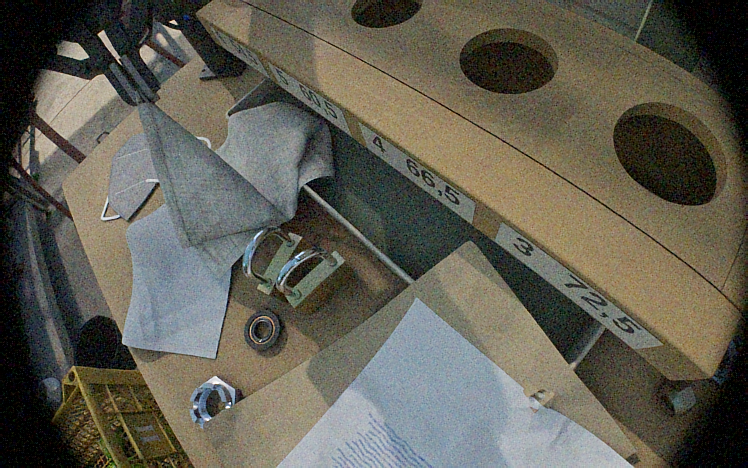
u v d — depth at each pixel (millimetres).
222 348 318
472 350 248
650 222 157
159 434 645
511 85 307
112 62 214
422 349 272
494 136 194
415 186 334
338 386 285
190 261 349
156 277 342
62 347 1141
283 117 374
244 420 280
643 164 257
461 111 204
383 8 352
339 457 262
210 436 266
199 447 285
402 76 224
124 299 363
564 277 172
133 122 485
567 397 218
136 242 344
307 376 292
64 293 1487
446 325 258
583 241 161
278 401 287
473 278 247
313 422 277
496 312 238
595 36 208
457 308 252
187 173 267
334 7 271
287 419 281
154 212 365
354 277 320
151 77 227
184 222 298
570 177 175
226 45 326
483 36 230
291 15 279
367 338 293
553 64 216
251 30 282
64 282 1514
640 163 258
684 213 155
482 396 247
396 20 353
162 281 342
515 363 231
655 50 334
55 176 1869
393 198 334
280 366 301
